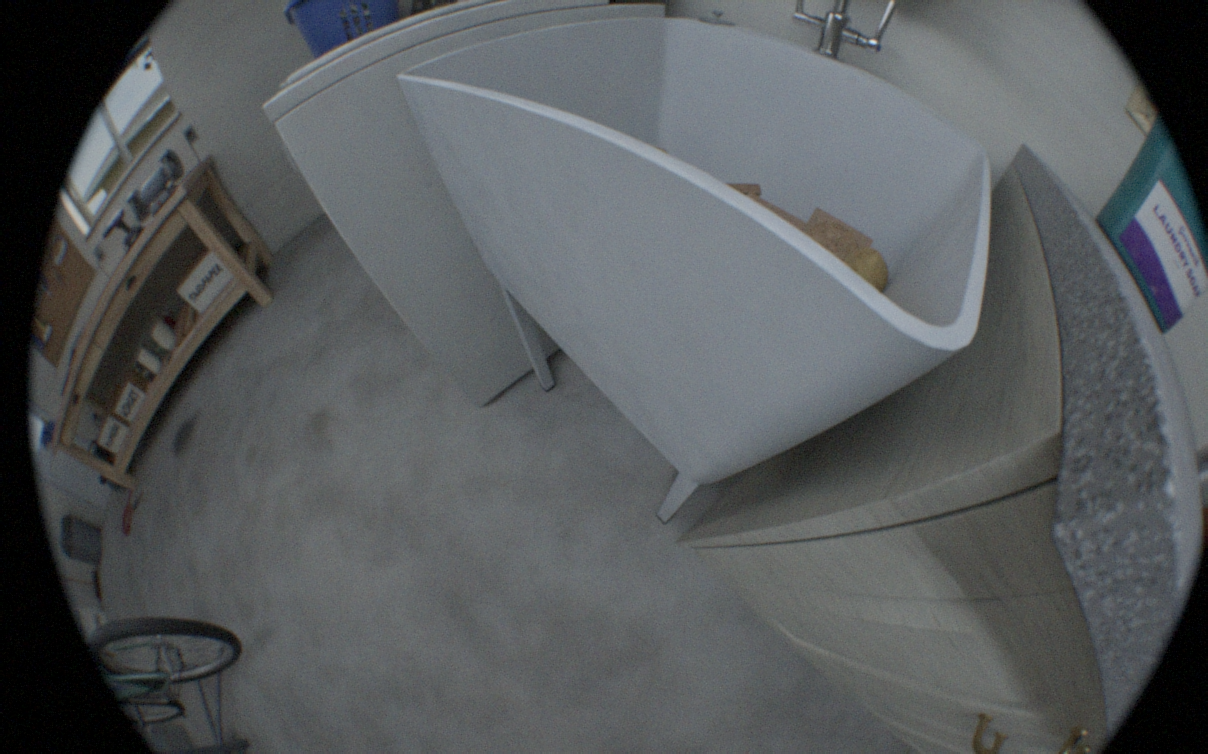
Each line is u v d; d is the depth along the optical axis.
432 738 0.540
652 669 0.683
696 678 0.669
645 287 0.172
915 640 0.174
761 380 0.144
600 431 0.962
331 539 0.778
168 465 0.770
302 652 0.586
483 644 0.695
